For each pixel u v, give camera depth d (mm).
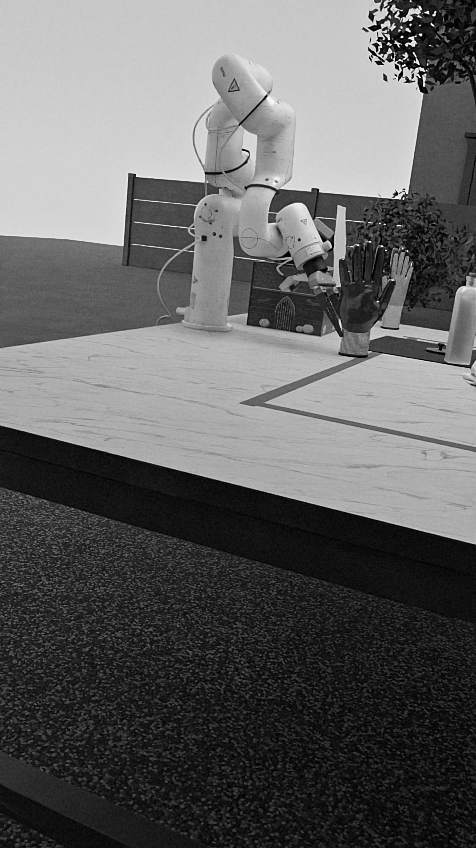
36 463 819
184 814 1227
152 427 876
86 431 830
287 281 1641
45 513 2394
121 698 1511
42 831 938
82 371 1143
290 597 2018
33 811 937
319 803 1284
